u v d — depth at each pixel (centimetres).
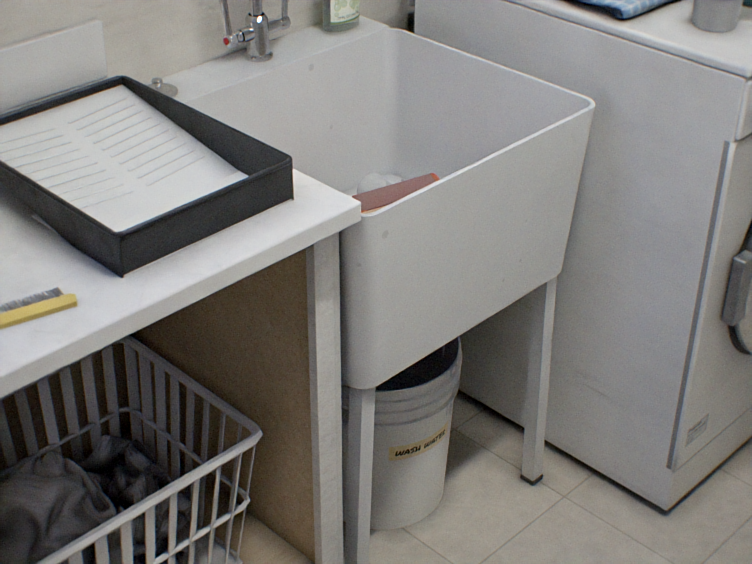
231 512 202.5
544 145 199.9
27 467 195.8
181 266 155.0
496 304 212.0
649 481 245.0
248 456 217.1
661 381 232.1
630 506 249.1
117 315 145.6
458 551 238.1
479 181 190.5
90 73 202.7
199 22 217.7
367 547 216.0
